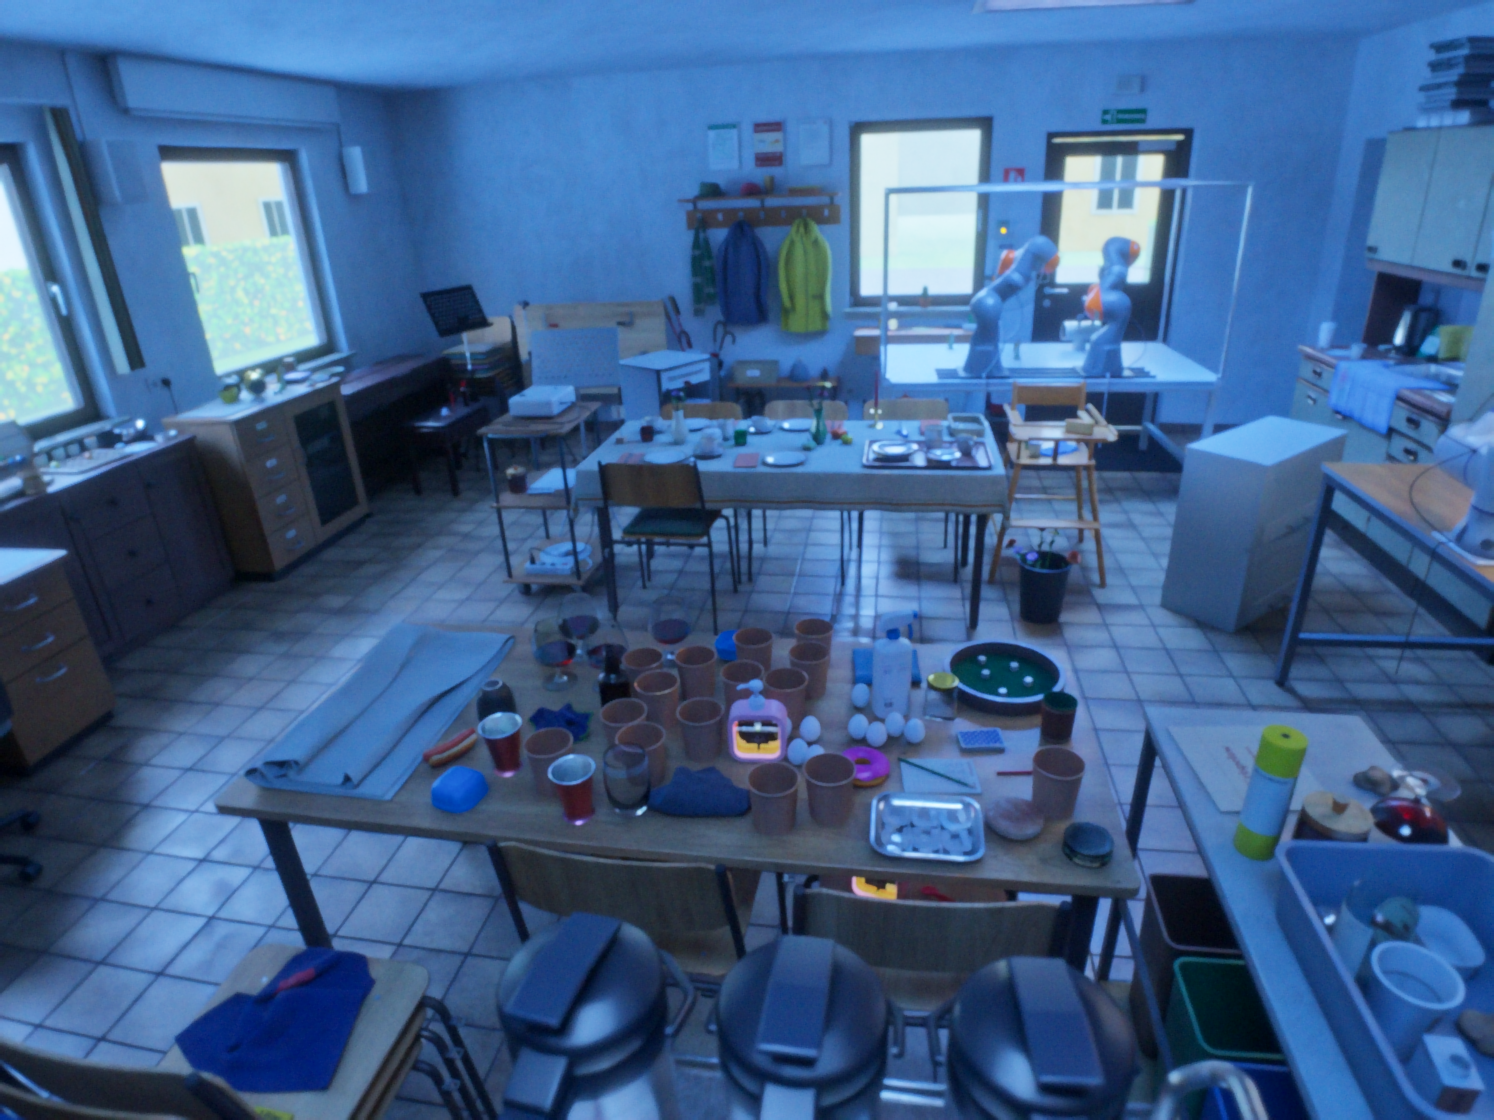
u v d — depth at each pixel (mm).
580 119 6112
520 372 6801
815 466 3540
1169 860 2414
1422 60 4475
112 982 2148
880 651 1803
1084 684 3281
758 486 3541
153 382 4326
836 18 4302
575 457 6400
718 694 1989
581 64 5426
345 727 1898
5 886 2473
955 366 5181
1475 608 3247
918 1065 1883
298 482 4608
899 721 1778
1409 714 2984
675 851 1521
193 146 4613
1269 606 3709
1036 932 1329
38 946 2259
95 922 2340
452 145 6331
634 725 1715
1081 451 4092
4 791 2906
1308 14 4342
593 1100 740
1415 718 2960
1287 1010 1032
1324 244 5635
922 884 1807
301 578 4543
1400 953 973
